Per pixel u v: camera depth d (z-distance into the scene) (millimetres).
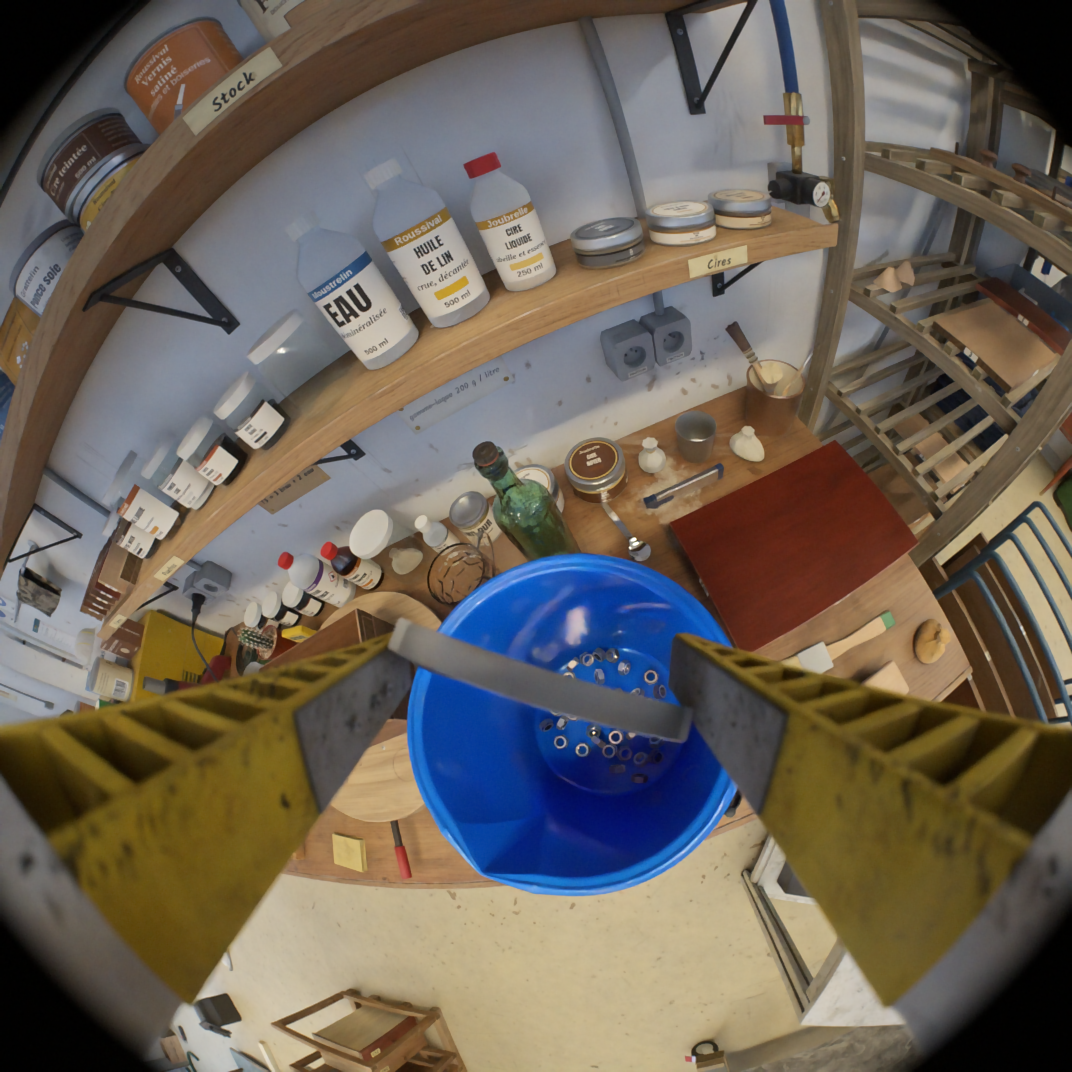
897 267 414
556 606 371
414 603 589
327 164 244
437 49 154
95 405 308
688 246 295
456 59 183
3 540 201
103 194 90
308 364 436
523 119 258
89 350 222
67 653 723
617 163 318
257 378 419
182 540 390
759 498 486
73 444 321
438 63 183
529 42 177
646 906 803
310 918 1003
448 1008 673
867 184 313
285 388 450
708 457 608
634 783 400
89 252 100
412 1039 464
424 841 443
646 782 396
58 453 311
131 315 258
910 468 496
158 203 123
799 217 279
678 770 339
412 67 177
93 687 457
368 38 92
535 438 677
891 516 389
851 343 636
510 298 340
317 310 382
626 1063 390
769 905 517
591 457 622
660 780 378
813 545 423
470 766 308
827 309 508
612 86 222
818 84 184
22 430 146
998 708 424
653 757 395
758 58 174
